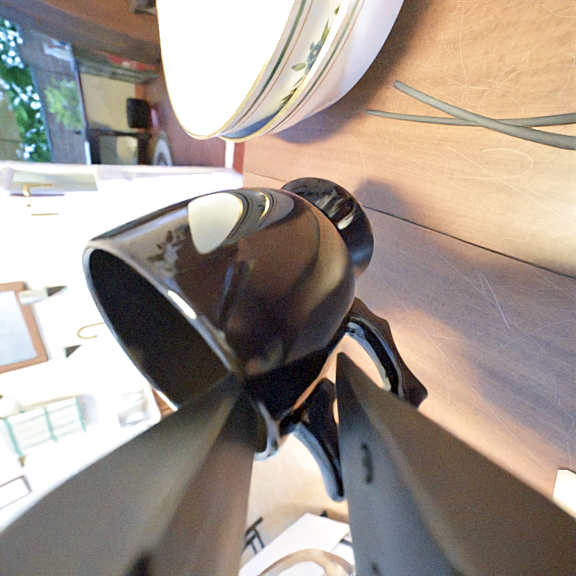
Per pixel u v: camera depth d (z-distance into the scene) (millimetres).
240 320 66
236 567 61
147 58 2698
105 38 2278
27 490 1674
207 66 249
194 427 51
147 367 133
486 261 161
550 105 128
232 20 245
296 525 1624
